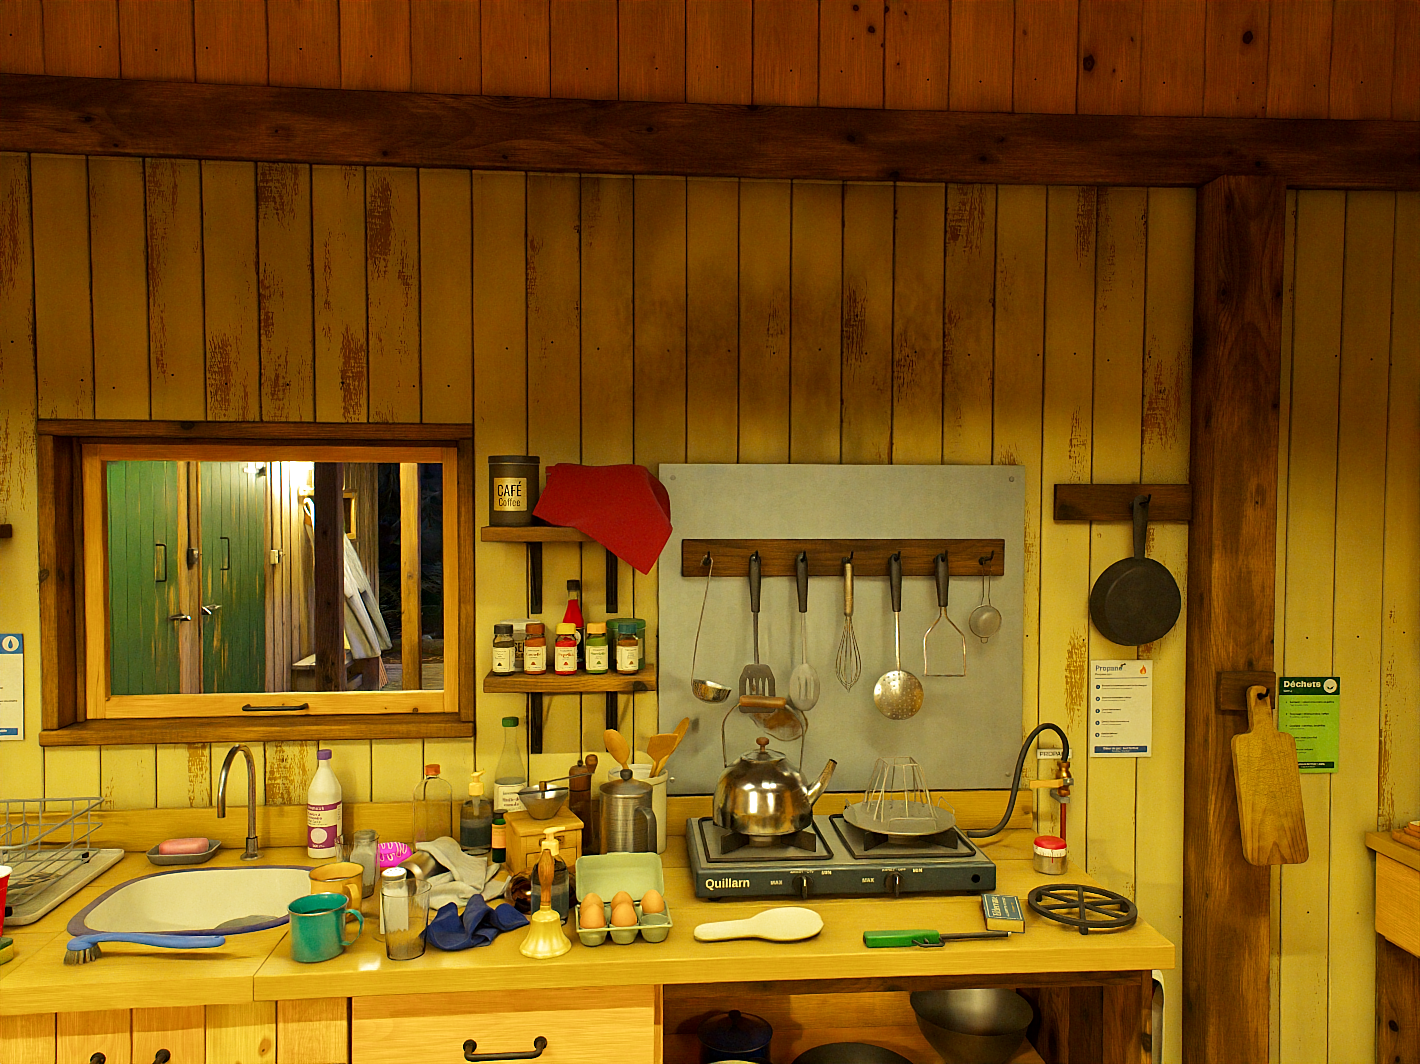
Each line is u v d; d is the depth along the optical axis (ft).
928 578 7.564
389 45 7.177
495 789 7.132
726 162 7.292
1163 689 7.794
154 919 6.652
